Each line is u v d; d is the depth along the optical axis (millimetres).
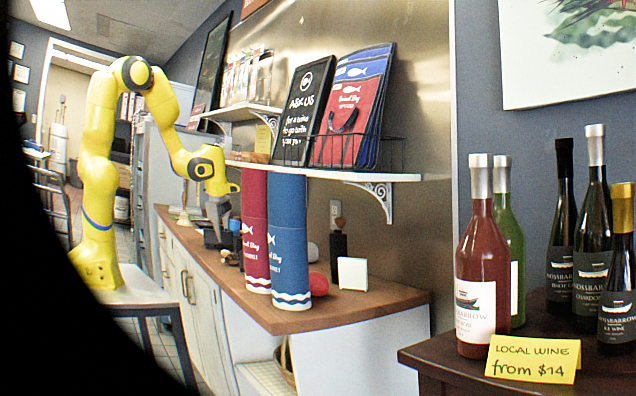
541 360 332
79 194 4146
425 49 1154
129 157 3917
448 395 373
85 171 639
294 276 695
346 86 1207
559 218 602
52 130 4480
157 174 1755
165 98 976
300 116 1408
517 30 923
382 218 1096
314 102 1383
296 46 1699
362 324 718
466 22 1081
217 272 808
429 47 1146
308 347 597
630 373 288
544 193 806
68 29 3204
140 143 2313
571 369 309
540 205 803
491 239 460
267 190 770
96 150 734
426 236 975
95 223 615
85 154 696
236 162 1396
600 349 359
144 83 871
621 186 433
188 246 1006
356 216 1172
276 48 1847
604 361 335
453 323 836
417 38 1188
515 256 539
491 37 1014
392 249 1038
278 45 1838
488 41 1017
